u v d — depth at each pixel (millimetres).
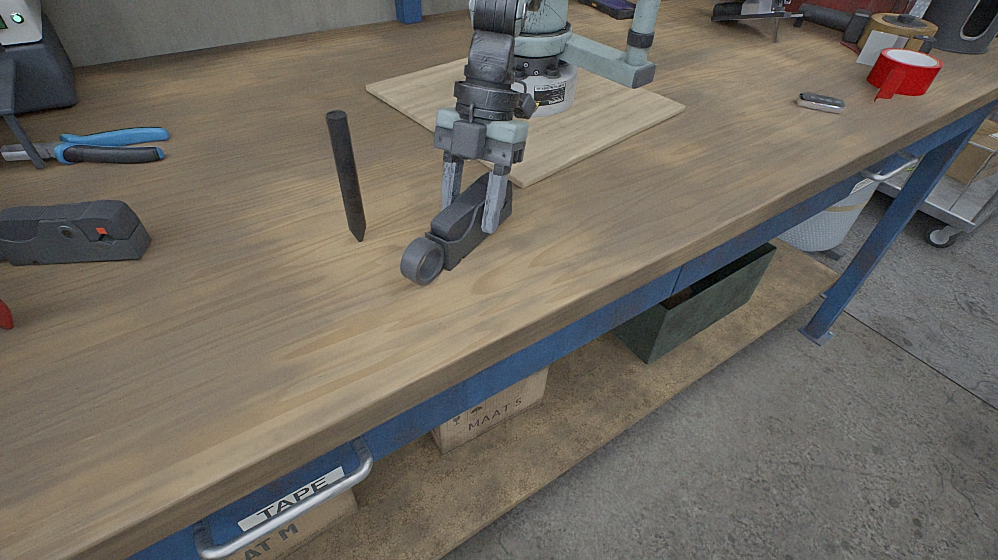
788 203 628
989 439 1401
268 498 425
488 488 1012
